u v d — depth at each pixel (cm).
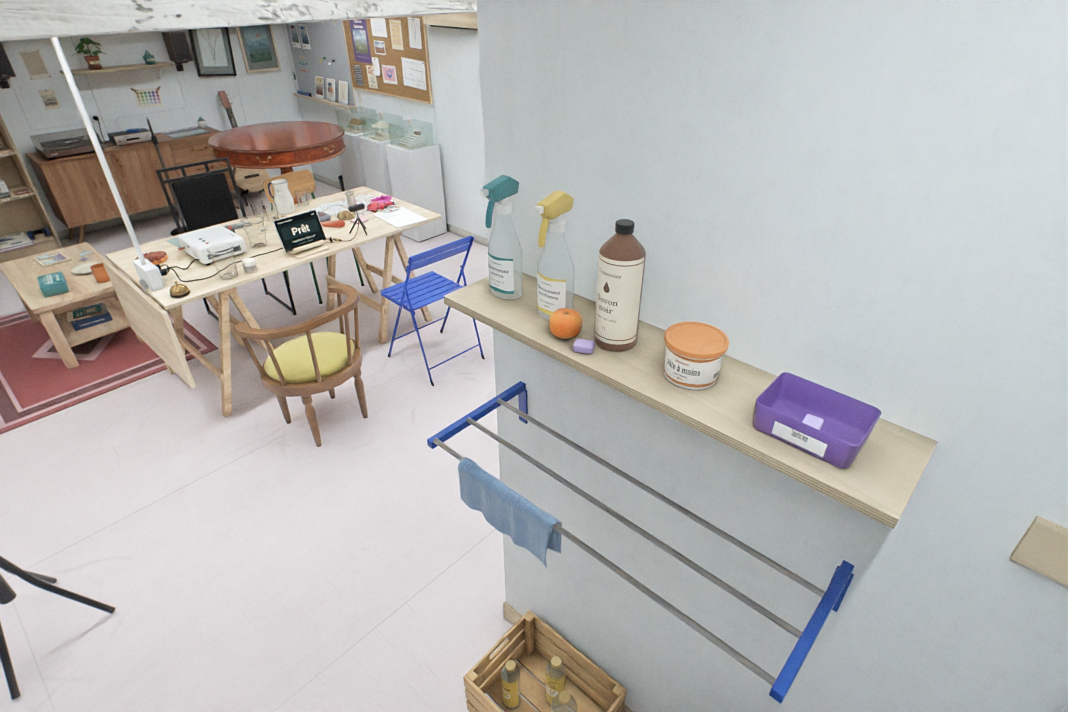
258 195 624.0
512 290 121.7
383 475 278.8
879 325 85.5
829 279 87.7
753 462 111.4
